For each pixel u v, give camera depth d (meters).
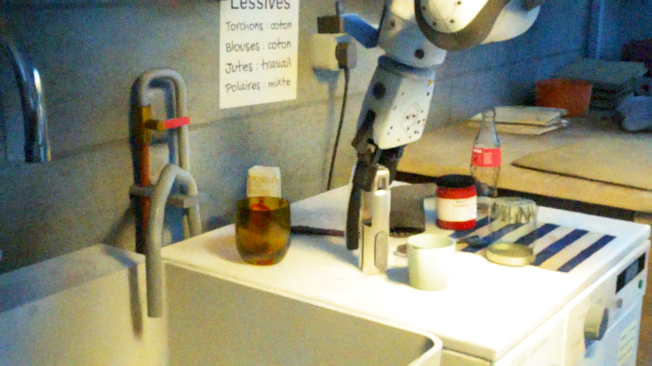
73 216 1.270
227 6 1.464
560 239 1.381
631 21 3.239
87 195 1.285
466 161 1.784
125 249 1.362
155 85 1.361
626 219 1.590
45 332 1.103
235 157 1.541
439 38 0.980
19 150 1.179
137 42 1.318
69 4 1.208
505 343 1.018
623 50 2.851
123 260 1.233
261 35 1.546
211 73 1.459
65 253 1.268
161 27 1.353
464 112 2.240
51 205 1.235
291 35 1.615
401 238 1.381
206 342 1.204
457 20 0.955
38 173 1.209
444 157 1.817
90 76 1.256
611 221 1.489
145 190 1.331
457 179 1.415
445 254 1.148
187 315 1.219
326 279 1.199
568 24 2.732
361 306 1.107
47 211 1.231
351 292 1.154
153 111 1.366
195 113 1.443
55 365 1.120
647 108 2.188
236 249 1.318
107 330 1.185
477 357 1.014
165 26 1.359
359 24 1.172
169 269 1.227
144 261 1.230
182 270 1.212
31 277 1.163
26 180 1.195
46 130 0.897
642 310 1.591
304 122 1.690
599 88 2.443
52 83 1.205
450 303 1.121
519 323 1.062
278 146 1.636
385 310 1.096
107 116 1.293
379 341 1.040
